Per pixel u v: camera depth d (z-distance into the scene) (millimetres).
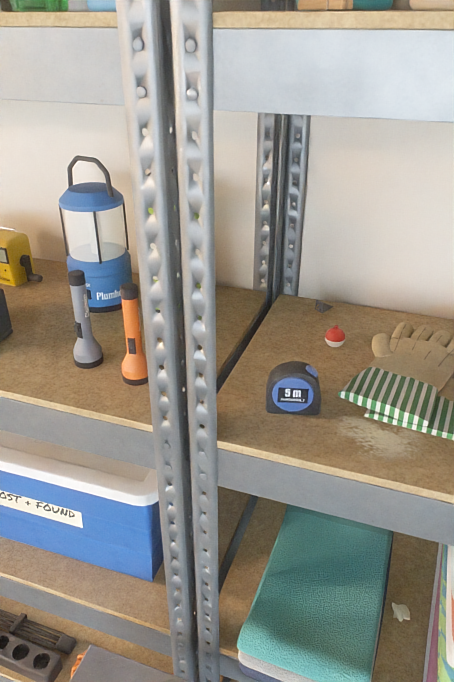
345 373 827
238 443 693
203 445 705
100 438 768
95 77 521
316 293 1046
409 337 870
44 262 1197
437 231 918
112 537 980
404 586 1024
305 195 963
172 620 926
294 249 1011
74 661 1308
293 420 732
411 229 931
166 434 718
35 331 938
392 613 978
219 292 1067
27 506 1008
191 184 539
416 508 642
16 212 1188
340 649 839
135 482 878
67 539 1036
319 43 446
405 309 1002
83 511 962
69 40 513
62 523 1008
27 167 1124
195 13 464
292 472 679
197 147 519
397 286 987
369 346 894
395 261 966
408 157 879
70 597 1009
